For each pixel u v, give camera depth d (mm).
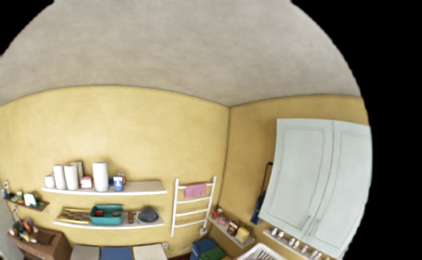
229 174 1381
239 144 1240
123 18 207
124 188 913
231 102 1171
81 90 790
